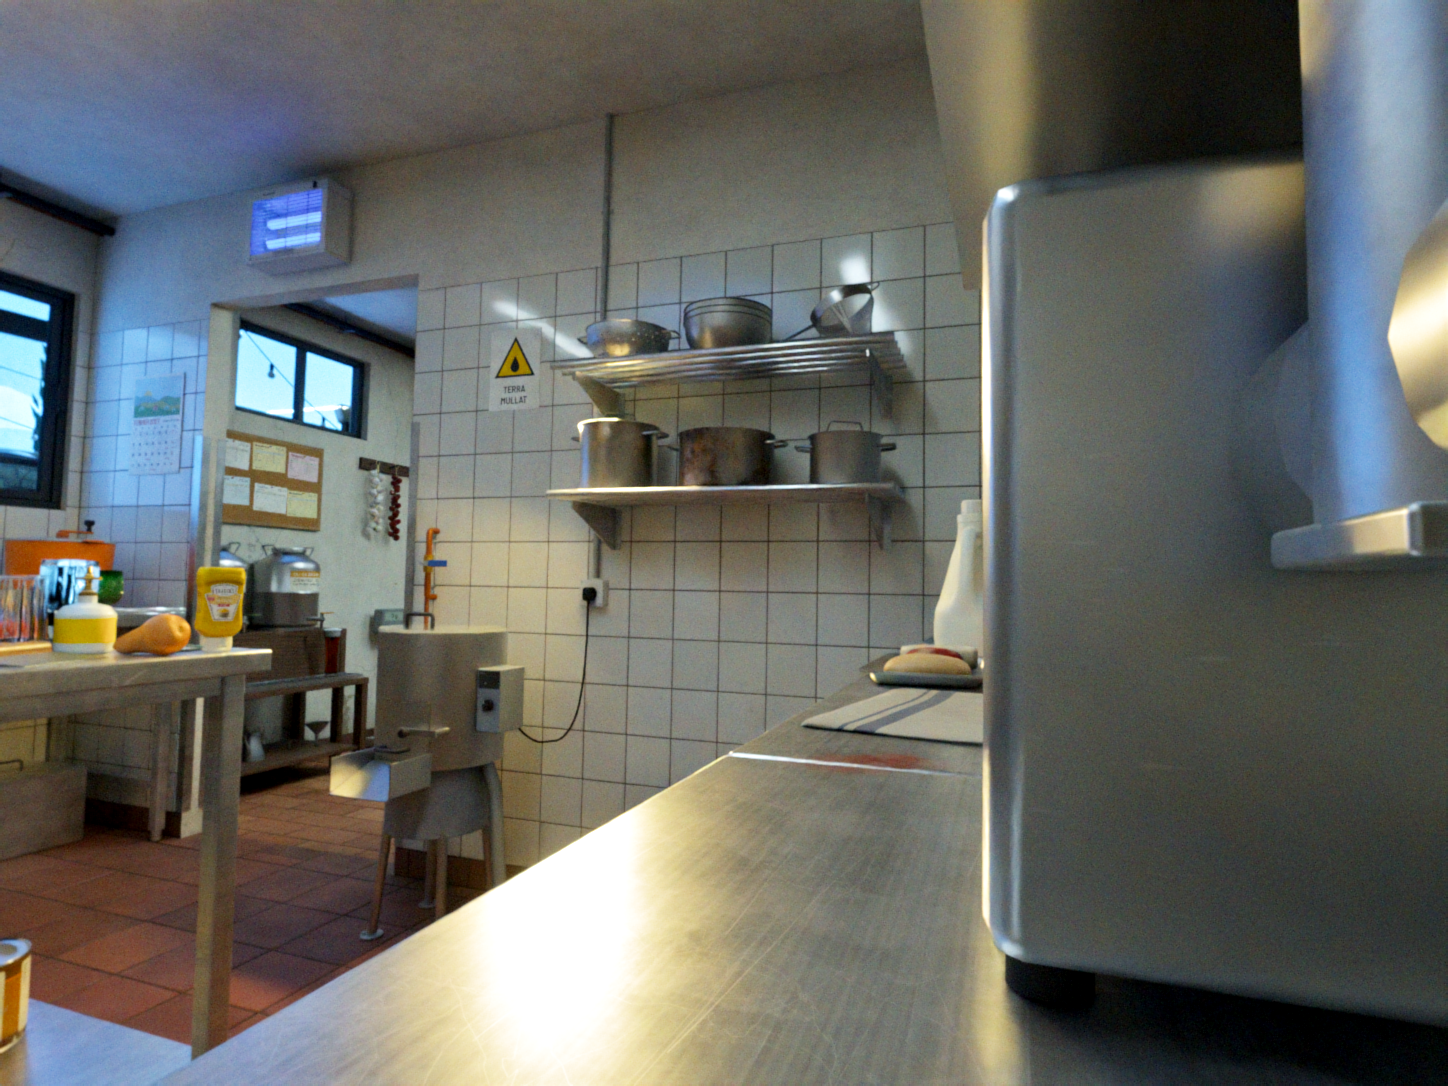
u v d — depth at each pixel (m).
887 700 0.871
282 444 4.348
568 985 0.252
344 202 2.958
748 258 2.462
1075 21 0.273
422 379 2.845
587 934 0.289
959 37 0.283
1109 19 0.272
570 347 2.652
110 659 1.202
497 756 2.352
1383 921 0.203
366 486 4.948
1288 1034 0.230
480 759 2.282
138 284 3.371
